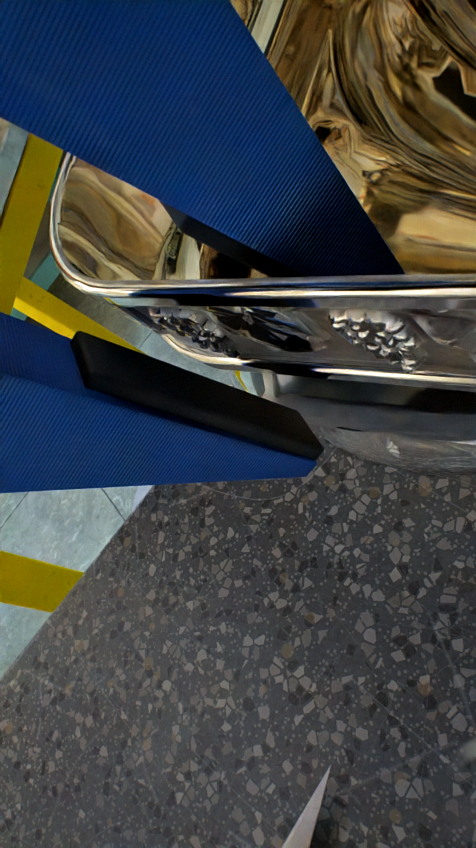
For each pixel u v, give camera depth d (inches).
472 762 6.52
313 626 7.92
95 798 8.75
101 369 2.70
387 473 8.08
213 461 3.12
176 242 4.03
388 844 6.67
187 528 9.48
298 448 3.32
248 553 8.78
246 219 2.42
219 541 9.10
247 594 8.57
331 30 5.11
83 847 8.59
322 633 7.83
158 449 2.95
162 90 2.04
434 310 2.14
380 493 8.04
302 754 7.46
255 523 8.88
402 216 5.59
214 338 3.08
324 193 2.48
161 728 8.57
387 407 3.42
